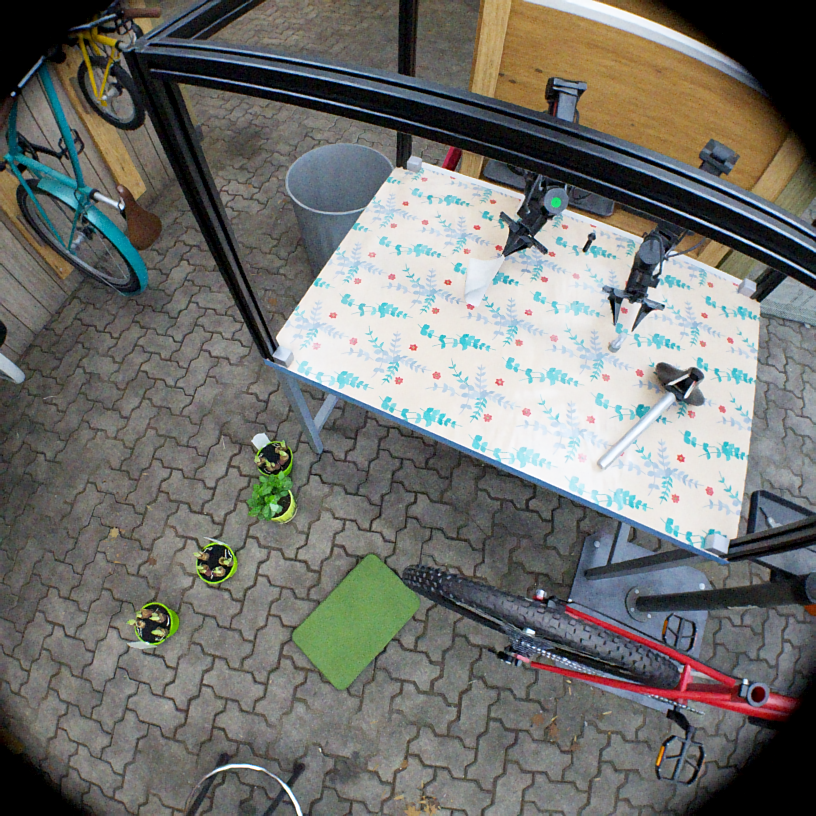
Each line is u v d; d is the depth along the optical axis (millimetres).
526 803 1370
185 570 1695
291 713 1495
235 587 1670
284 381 1267
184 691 1516
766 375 2041
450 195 1402
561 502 1799
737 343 1178
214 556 1598
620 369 1141
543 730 1464
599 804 1351
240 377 2038
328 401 1744
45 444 1905
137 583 1670
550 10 1254
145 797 1359
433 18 3519
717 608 1180
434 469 1862
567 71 1413
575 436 1066
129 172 2246
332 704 1508
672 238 1042
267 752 1442
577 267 1281
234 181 2588
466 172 1960
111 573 1688
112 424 1945
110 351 2102
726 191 350
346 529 1758
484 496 1810
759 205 344
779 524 1000
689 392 949
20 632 1581
